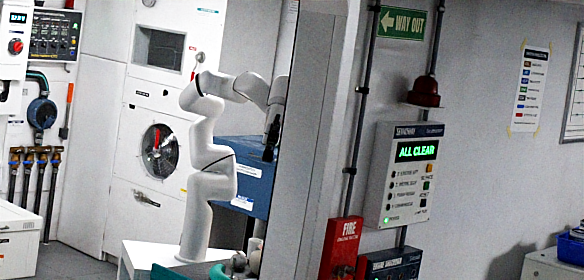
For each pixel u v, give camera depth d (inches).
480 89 105.72
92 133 244.77
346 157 90.83
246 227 222.19
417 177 95.49
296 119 89.51
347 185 91.60
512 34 109.03
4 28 222.00
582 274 105.04
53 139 248.18
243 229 225.75
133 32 235.09
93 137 244.38
